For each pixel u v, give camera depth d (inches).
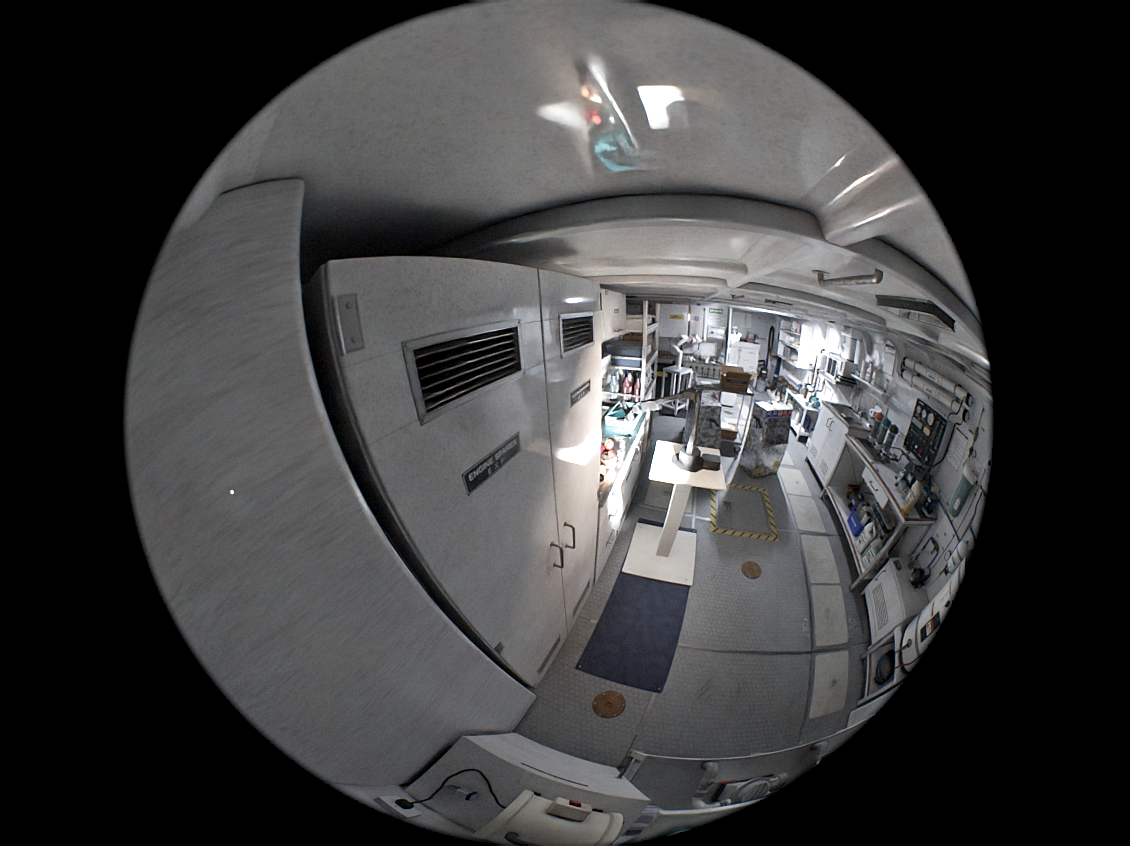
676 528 63.12
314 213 5.83
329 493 7.18
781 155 3.45
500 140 5.56
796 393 131.02
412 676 9.84
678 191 9.59
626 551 73.82
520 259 29.81
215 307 2.31
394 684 8.40
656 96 2.85
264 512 4.66
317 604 5.91
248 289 3.28
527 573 24.79
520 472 21.03
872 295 13.93
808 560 52.53
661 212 10.68
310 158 2.43
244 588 3.05
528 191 10.56
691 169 6.99
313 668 4.36
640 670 39.35
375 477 10.49
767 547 63.37
